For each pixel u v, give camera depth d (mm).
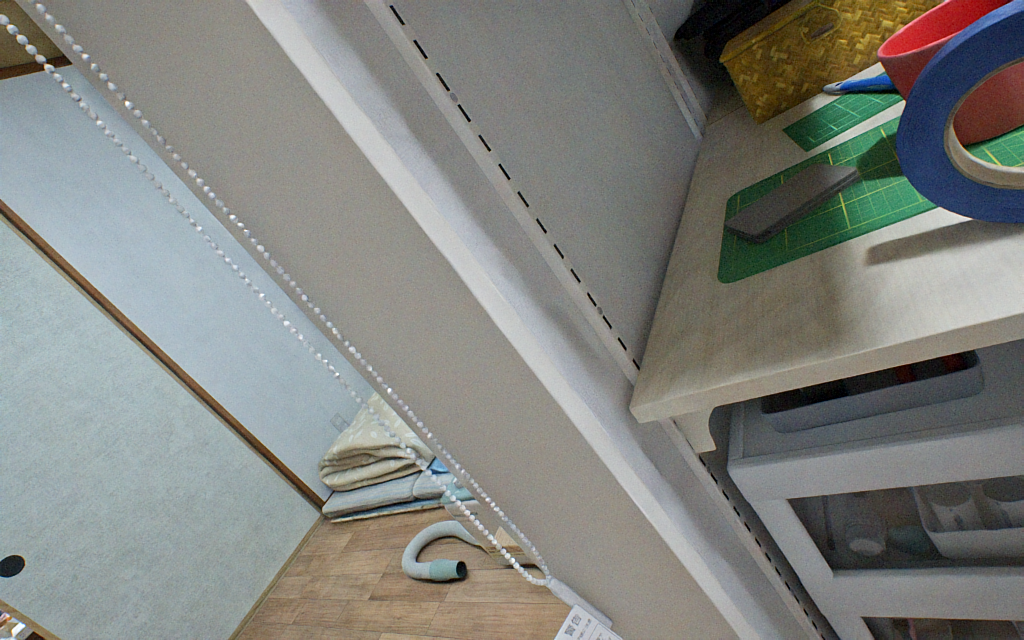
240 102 304
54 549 1893
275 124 304
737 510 536
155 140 348
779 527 534
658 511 410
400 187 305
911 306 331
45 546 1878
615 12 828
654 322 518
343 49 326
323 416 2815
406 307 356
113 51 316
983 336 295
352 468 2430
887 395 444
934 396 431
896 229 402
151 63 311
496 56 477
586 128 585
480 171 398
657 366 452
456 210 361
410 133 350
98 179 2358
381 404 2427
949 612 517
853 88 670
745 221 540
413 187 314
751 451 517
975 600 495
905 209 410
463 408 399
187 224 2593
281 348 2758
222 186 351
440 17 425
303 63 279
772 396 548
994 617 499
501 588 1494
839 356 335
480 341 349
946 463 419
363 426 2296
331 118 287
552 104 537
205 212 2681
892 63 418
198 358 2437
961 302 310
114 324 2249
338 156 301
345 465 2437
